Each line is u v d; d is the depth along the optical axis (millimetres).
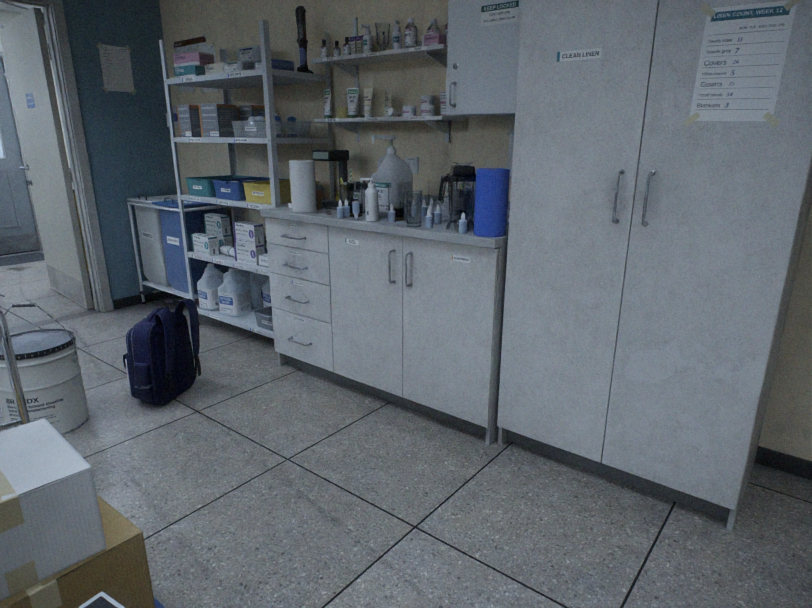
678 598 1578
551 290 2028
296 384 2934
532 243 2032
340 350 2781
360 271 2562
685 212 1690
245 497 2013
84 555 1129
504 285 2190
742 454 1751
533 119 1920
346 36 3039
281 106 3490
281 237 2862
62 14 3564
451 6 2330
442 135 2806
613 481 2115
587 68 1769
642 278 1816
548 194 1949
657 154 1701
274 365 3177
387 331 2544
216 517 1906
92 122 3835
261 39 2768
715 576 1658
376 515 1920
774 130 1506
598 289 1917
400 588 1609
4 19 5652
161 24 4077
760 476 2150
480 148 2690
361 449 2325
